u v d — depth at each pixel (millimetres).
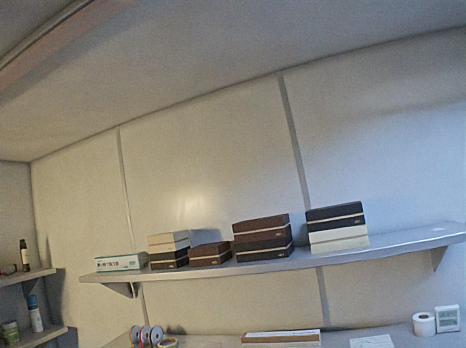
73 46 755
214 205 1283
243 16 789
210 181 1295
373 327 1003
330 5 779
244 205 1233
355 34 964
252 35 898
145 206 1418
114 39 776
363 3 778
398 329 933
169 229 1362
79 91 1032
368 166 1059
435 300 940
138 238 1427
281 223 971
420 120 992
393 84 1031
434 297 942
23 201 1703
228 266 991
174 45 878
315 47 1034
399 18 869
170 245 1125
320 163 1127
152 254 1154
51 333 1410
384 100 1043
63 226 1643
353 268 1062
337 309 1074
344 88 1101
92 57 837
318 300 1103
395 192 1019
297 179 1157
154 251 1149
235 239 1028
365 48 1073
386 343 864
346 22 880
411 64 1006
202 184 1309
